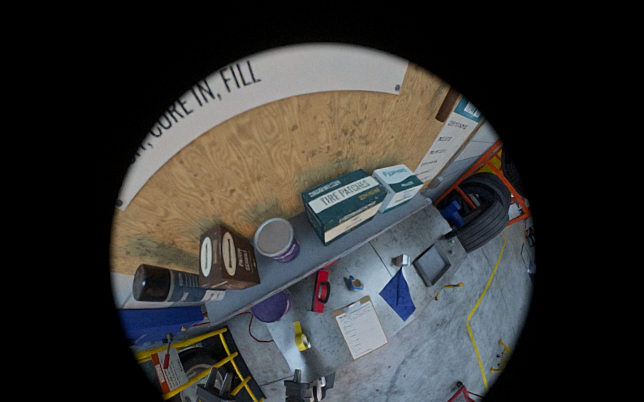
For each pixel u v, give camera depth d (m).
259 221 0.279
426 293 0.622
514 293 1.194
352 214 0.222
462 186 1.147
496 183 0.737
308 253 0.302
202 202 0.151
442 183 0.941
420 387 1.030
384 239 0.730
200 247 0.177
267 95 0.078
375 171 0.262
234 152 0.122
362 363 1.234
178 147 0.069
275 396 1.105
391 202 0.278
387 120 0.167
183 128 0.058
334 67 0.067
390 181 0.252
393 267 0.679
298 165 0.201
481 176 0.930
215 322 0.245
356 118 0.150
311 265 0.293
